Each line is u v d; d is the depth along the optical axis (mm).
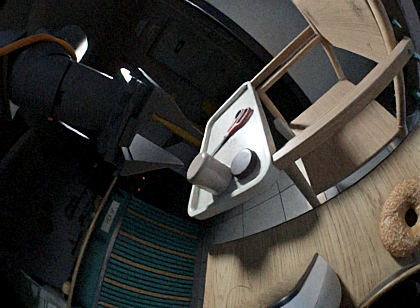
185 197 2499
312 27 356
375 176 129
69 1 772
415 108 296
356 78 644
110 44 2381
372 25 120
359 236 109
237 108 555
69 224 2185
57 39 67
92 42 1990
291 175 296
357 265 87
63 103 81
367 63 567
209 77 2989
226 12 548
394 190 87
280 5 498
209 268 277
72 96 84
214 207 305
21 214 1155
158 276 918
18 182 1134
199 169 314
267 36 603
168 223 1343
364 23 137
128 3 1884
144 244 1058
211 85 3092
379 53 157
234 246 271
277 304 52
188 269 1122
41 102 64
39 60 51
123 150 139
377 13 85
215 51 2662
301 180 303
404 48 76
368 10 100
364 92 145
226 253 273
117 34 2268
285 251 184
